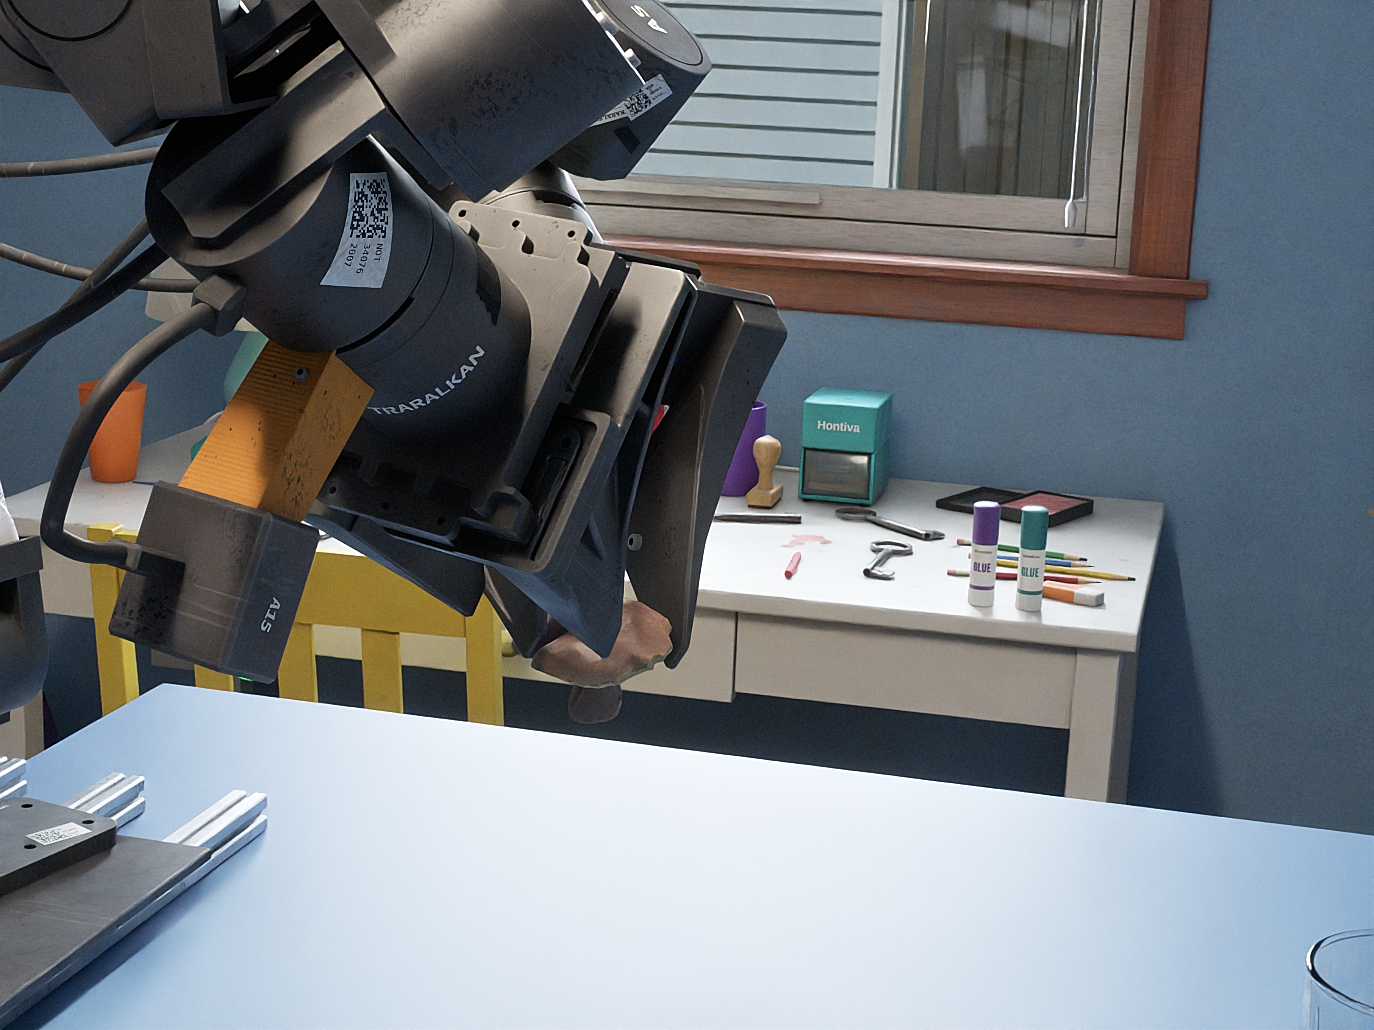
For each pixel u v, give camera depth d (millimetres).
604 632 686
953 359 2638
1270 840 1236
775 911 1112
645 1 806
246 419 581
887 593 2137
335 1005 987
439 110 539
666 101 785
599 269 634
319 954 1039
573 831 1208
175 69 519
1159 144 2522
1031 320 2597
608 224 2772
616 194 2768
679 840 1202
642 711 2827
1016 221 2654
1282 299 2531
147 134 556
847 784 1300
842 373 2674
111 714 1369
